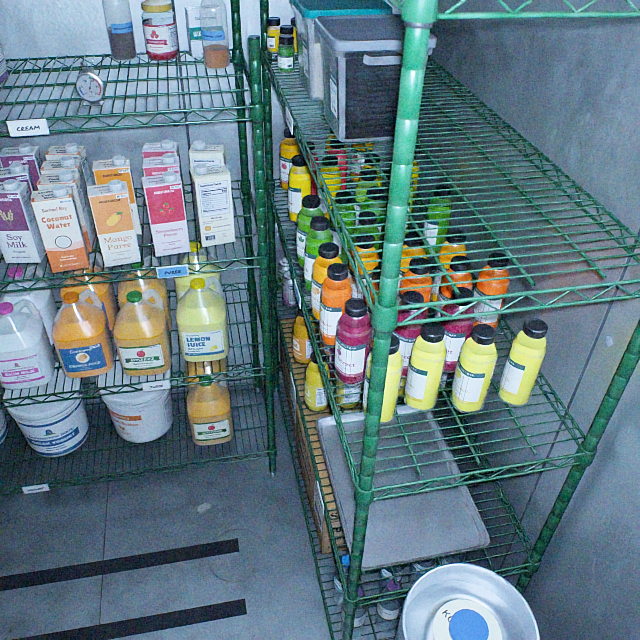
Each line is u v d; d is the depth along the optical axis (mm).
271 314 2274
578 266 1136
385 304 782
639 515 1038
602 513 1145
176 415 2217
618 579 1116
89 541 1986
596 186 1056
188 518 2064
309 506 2113
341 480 1529
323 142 1929
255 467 2236
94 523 2038
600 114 1022
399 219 702
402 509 1468
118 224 1473
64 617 1791
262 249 1580
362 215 1398
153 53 1552
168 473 2205
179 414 2220
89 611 1808
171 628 1777
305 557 1964
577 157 1100
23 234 1487
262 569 1929
